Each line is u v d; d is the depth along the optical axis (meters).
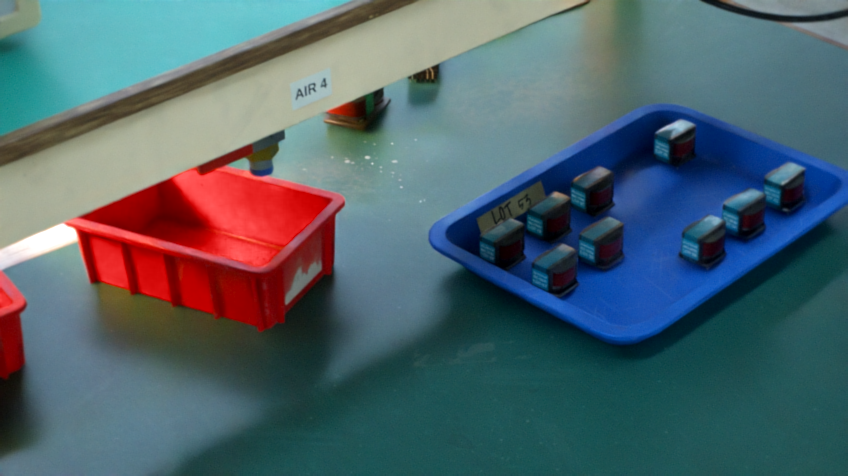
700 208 1.466
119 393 1.283
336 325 1.345
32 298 1.394
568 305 1.304
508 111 1.629
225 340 1.334
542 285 1.348
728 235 1.429
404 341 1.324
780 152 1.486
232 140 0.996
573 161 1.496
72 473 1.207
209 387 1.285
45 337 1.347
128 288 1.396
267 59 0.985
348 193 1.514
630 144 1.540
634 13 1.799
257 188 1.422
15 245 1.460
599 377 1.276
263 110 1.002
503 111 1.630
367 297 1.376
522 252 1.394
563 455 1.203
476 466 1.196
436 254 1.426
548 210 1.409
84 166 0.933
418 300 1.370
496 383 1.275
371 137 1.597
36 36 0.997
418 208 1.488
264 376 1.293
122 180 0.954
